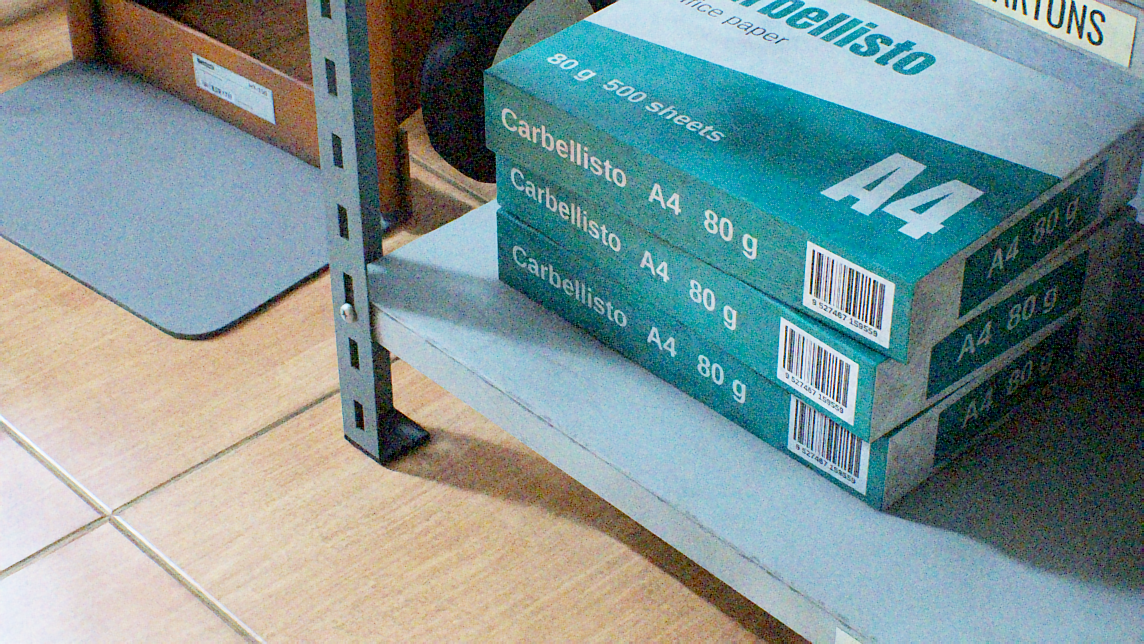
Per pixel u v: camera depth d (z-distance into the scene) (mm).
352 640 1261
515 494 1363
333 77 1252
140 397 1443
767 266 1124
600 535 1332
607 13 1272
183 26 1693
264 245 1575
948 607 1096
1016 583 1110
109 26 1759
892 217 1099
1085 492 1166
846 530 1142
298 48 1815
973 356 1148
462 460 1389
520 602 1285
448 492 1364
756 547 1132
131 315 1516
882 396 1103
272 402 1438
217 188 1636
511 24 1544
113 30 1758
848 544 1134
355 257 1295
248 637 1264
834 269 1089
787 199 1113
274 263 1557
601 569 1308
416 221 1608
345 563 1313
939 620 1089
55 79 1767
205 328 1495
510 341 1275
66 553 1322
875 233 1088
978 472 1179
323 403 1437
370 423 1370
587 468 1209
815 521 1148
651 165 1153
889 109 1183
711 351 1199
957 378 1147
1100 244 1186
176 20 1855
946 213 1102
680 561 1313
